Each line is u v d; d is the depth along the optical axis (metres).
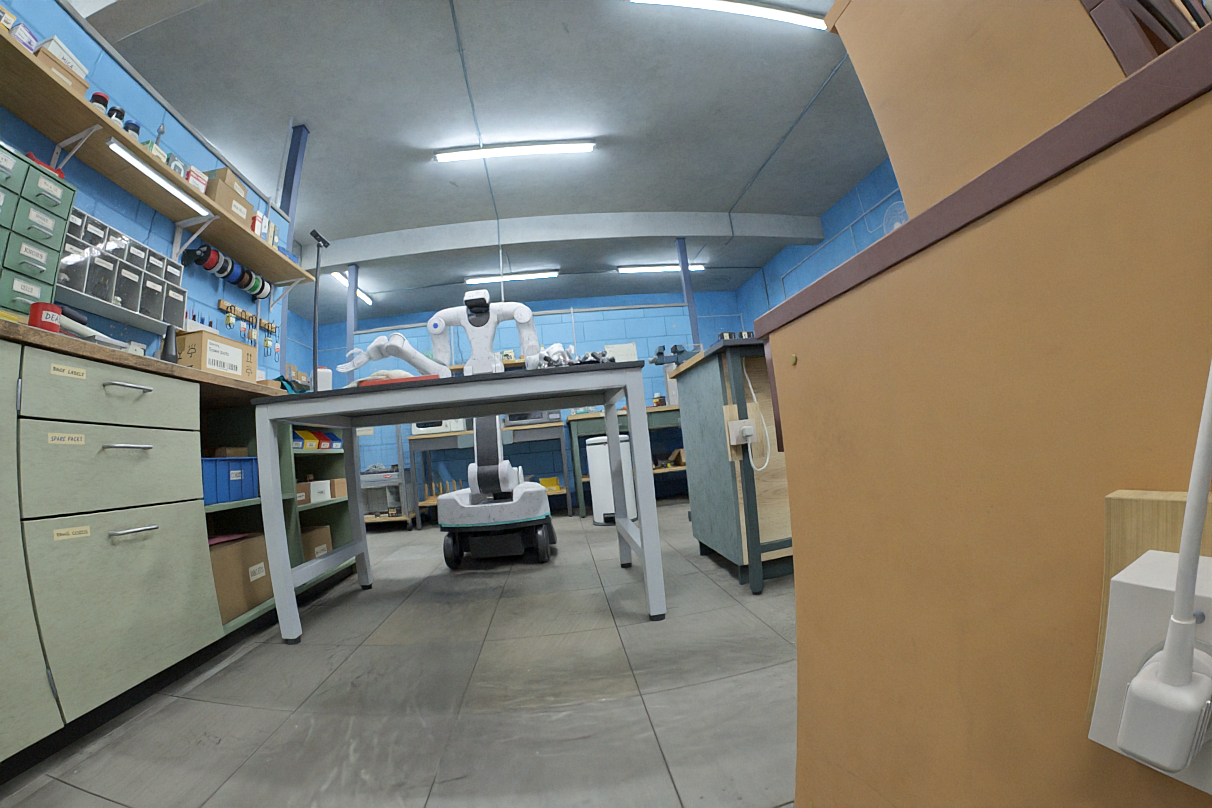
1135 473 0.129
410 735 0.723
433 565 2.170
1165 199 0.099
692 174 3.686
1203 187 0.081
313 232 1.533
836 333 0.374
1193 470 0.069
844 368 0.368
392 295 5.685
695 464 1.892
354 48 1.848
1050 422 0.177
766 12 1.888
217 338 1.178
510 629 1.293
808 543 0.448
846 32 0.274
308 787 0.527
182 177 1.105
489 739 0.722
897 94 0.245
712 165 3.552
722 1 1.827
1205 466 0.065
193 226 1.377
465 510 2.025
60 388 0.555
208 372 1.067
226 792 0.462
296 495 1.559
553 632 1.253
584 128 2.944
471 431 3.442
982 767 0.195
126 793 0.370
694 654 1.023
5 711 0.285
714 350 1.482
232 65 1.652
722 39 2.146
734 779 0.558
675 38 2.139
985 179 0.194
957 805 0.206
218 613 0.967
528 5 1.820
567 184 3.687
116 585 0.639
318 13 1.551
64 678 0.435
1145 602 0.090
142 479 0.779
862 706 0.340
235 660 0.964
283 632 1.122
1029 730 0.168
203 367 1.108
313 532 1.690
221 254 1.515
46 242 0.599
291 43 1.672
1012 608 0.197
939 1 0.182
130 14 0.926
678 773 0.594
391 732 0.727
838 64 2.285
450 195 3.584
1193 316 0.097
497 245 4.141
